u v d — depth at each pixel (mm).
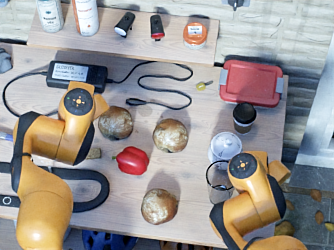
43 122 1953
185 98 2495
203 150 2417
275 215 1957
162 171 2388
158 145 2392
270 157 2404
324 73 2701
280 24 2343
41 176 1789
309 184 3290
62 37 2342
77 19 2277
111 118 2395
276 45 2442
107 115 2413
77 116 1929
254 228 1971
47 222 1681
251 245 1827
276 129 2445
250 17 2335
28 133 1925
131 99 2471
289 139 2958
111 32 2348
